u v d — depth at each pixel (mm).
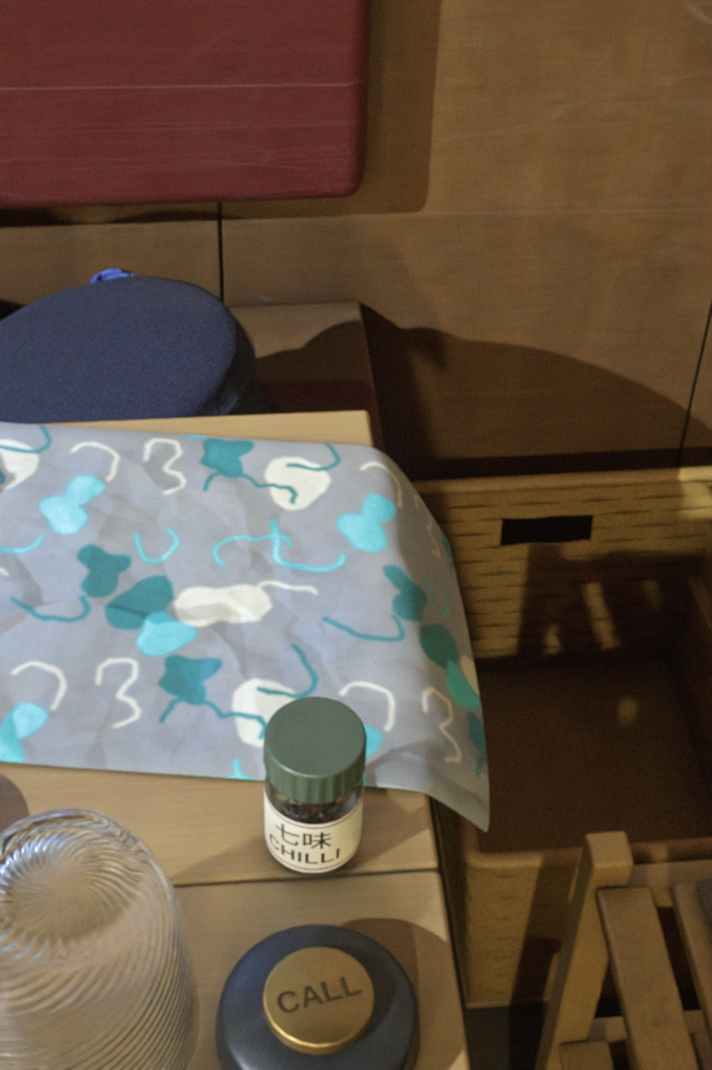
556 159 1348
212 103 1223
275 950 626
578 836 1527
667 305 1466
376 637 762
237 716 731
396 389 1502
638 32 1276
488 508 1522
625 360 1506
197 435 855
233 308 1412
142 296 1099
